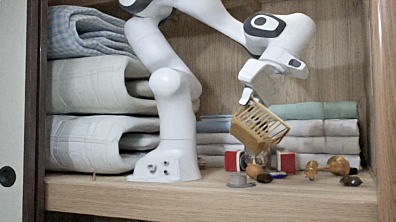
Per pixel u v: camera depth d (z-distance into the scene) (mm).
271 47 893
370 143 1224
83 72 1116
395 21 608
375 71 627
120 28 1368
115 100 1105
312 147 1221
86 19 1213
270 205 759
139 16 1109
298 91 1573
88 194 941
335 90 1515
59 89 1148
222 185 929
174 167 1010
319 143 1213
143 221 1833
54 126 1165
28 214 925
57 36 1137
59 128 1154
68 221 2016
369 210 687
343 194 790
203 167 1295
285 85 1596
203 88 1746
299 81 1573
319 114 1223
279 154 1144
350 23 1507
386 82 608
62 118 1212
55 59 1276
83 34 1341
